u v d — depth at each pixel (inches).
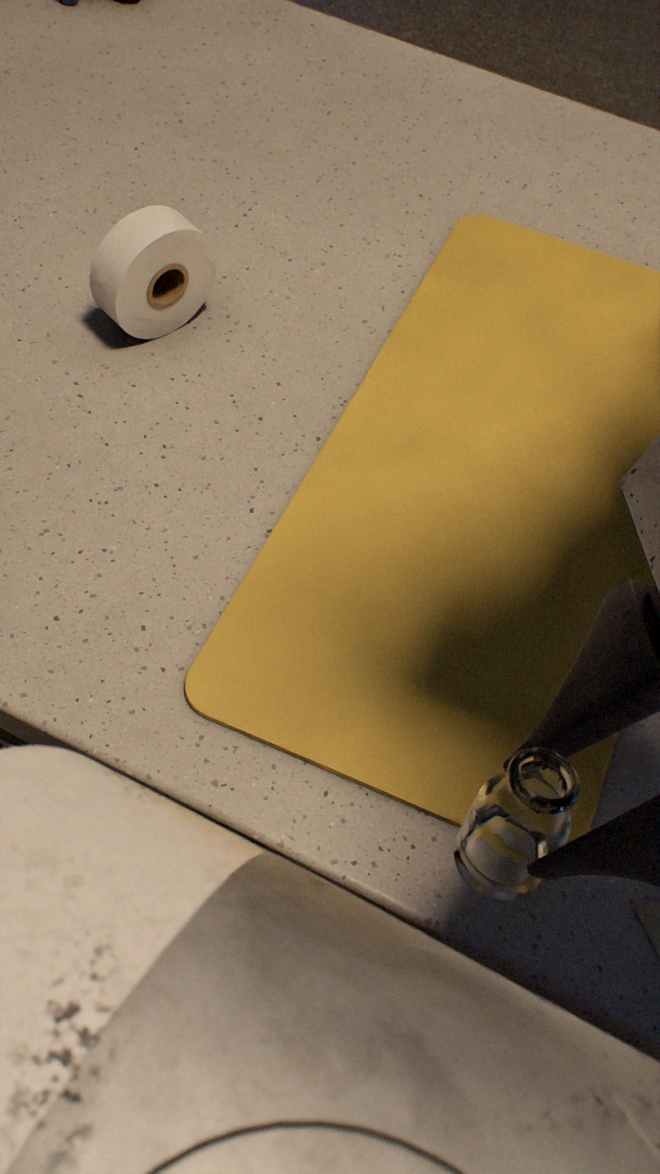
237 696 24.78
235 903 4.91
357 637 26.07
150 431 29.61
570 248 36.00
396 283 34.38
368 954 4.96
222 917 4.78
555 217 37.25
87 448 29.02
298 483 29.04
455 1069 4.44
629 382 32.42
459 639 26.33
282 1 44.01
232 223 35.32
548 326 33.57
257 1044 4.24
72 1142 3.82
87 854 4.88
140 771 23.69
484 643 26.34
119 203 35.32
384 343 32.67
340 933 5.03
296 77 40.80
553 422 31.11
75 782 5.46
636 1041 21.63
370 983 4.74
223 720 24.39
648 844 14.52
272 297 33.39
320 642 25.88
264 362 31.67
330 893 5.49
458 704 25.25
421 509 28.68
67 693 24.62
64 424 29.44
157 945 4.52
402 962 5.02
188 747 24.12
